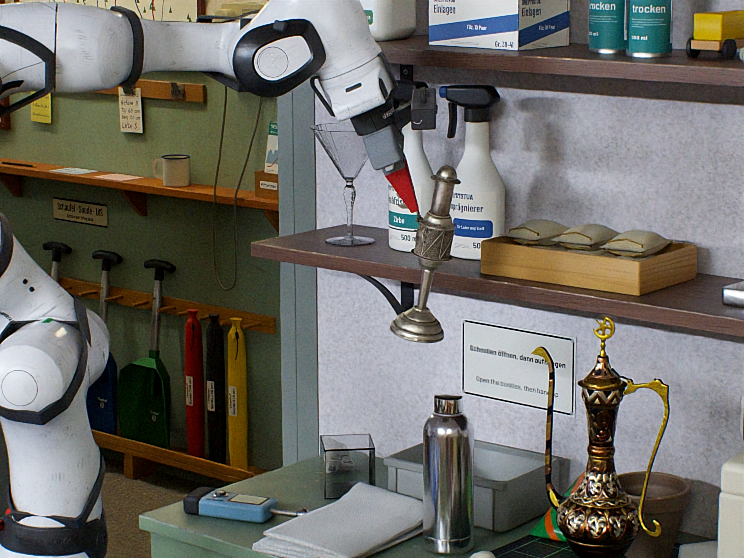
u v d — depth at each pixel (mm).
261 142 5330
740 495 2092
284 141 2992
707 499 2577
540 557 2497
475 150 2606
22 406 2153
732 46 2308
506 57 2410
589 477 2296
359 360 2964
